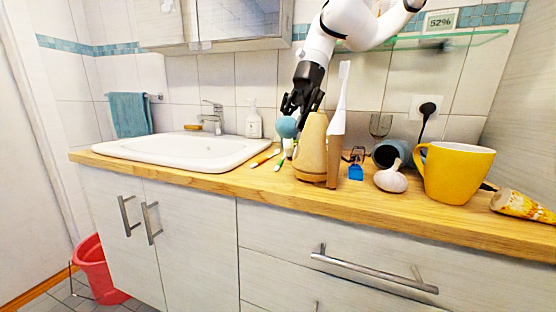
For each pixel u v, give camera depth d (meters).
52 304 0.945
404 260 0.335
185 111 0.965
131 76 1.026
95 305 0.946
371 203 0.342
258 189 0.385
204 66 0.860
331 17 0.380
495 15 0.519
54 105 0.949
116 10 0.944
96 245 1.029
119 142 0.659
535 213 0.290
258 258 0.455
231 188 0.408
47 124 0.933
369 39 0.410
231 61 0.810
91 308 0.932
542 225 0.291
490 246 0.273
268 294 0.477
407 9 0.328
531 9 0.477
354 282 0.383
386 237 0.335
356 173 0.464
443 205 0.342
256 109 0.769
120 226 0.632
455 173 0.319
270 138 0.844
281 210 0.396
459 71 0.573
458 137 0.616
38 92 0.893
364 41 0.412
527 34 0.480
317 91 0.414
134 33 0.944
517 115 0.479
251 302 0.507
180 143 0.824
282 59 0.737
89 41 1.051
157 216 0.548
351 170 0.480
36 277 1.022
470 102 0.583
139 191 0.545
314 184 0.415
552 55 0.416
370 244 0.349
